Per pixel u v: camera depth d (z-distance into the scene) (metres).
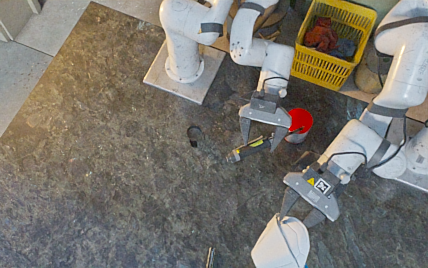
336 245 1.399
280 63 1.282
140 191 1.458
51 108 1.564
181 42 1.416
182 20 1.324
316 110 1.567
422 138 1.374
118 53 1.647
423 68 1.033
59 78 1.607
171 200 1.447
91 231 1.411
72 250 1.390
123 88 1.595
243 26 1.291
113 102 1.574
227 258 1.382
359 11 2.485
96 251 1.389
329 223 1.424
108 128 1.538
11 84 2.621
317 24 2.585
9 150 1.508
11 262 1.378
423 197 1.457
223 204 1.443
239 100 1.580
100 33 1.677
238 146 1.516
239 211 1.435
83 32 1.678
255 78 1.612
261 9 1.294
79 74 1.614
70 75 1.612
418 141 1.398
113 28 1.686
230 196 1.453
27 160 1.495
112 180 1.471
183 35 1.364
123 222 1.421
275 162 1.496
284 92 1.293
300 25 2.783
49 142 1.518
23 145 1.514
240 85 1.602
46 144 1.516
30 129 1.535
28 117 1.551
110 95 1.584
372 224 1.424
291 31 2.767
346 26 2.605
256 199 1.450
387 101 1.088
